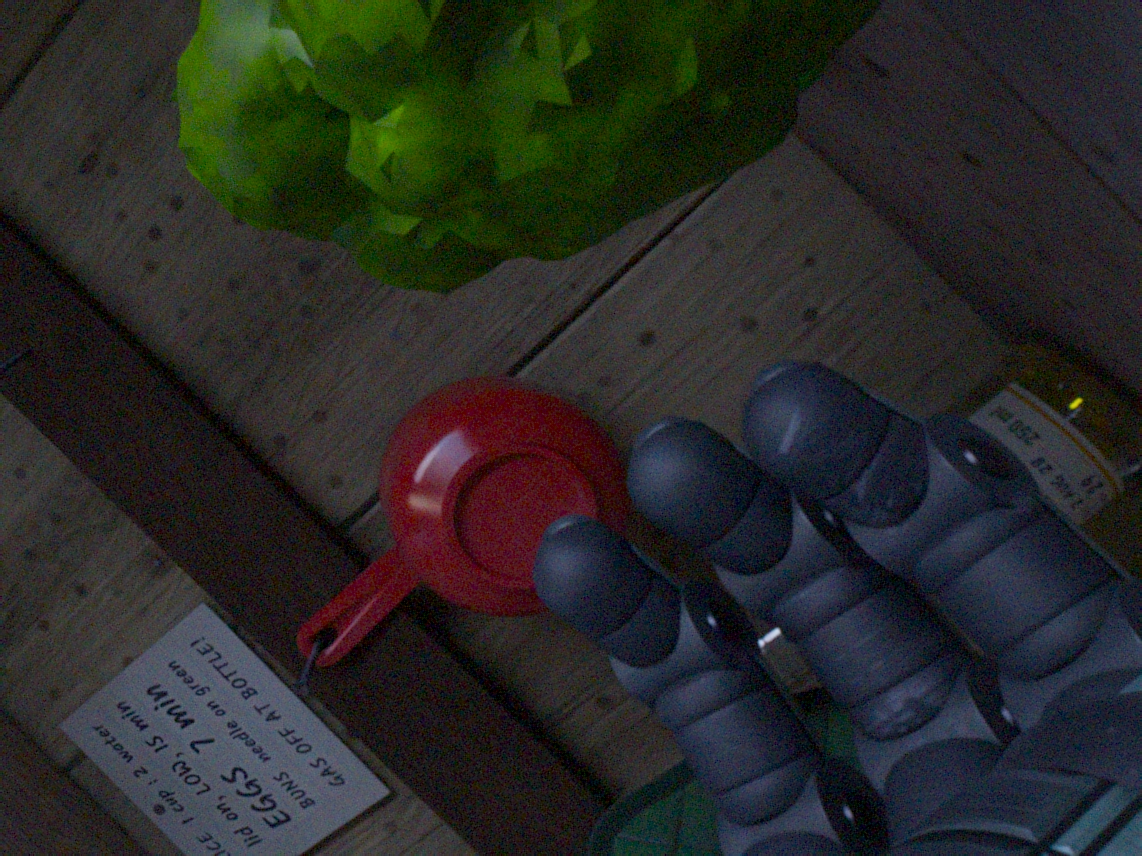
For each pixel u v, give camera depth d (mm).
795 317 409
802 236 402
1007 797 61
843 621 119
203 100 205
